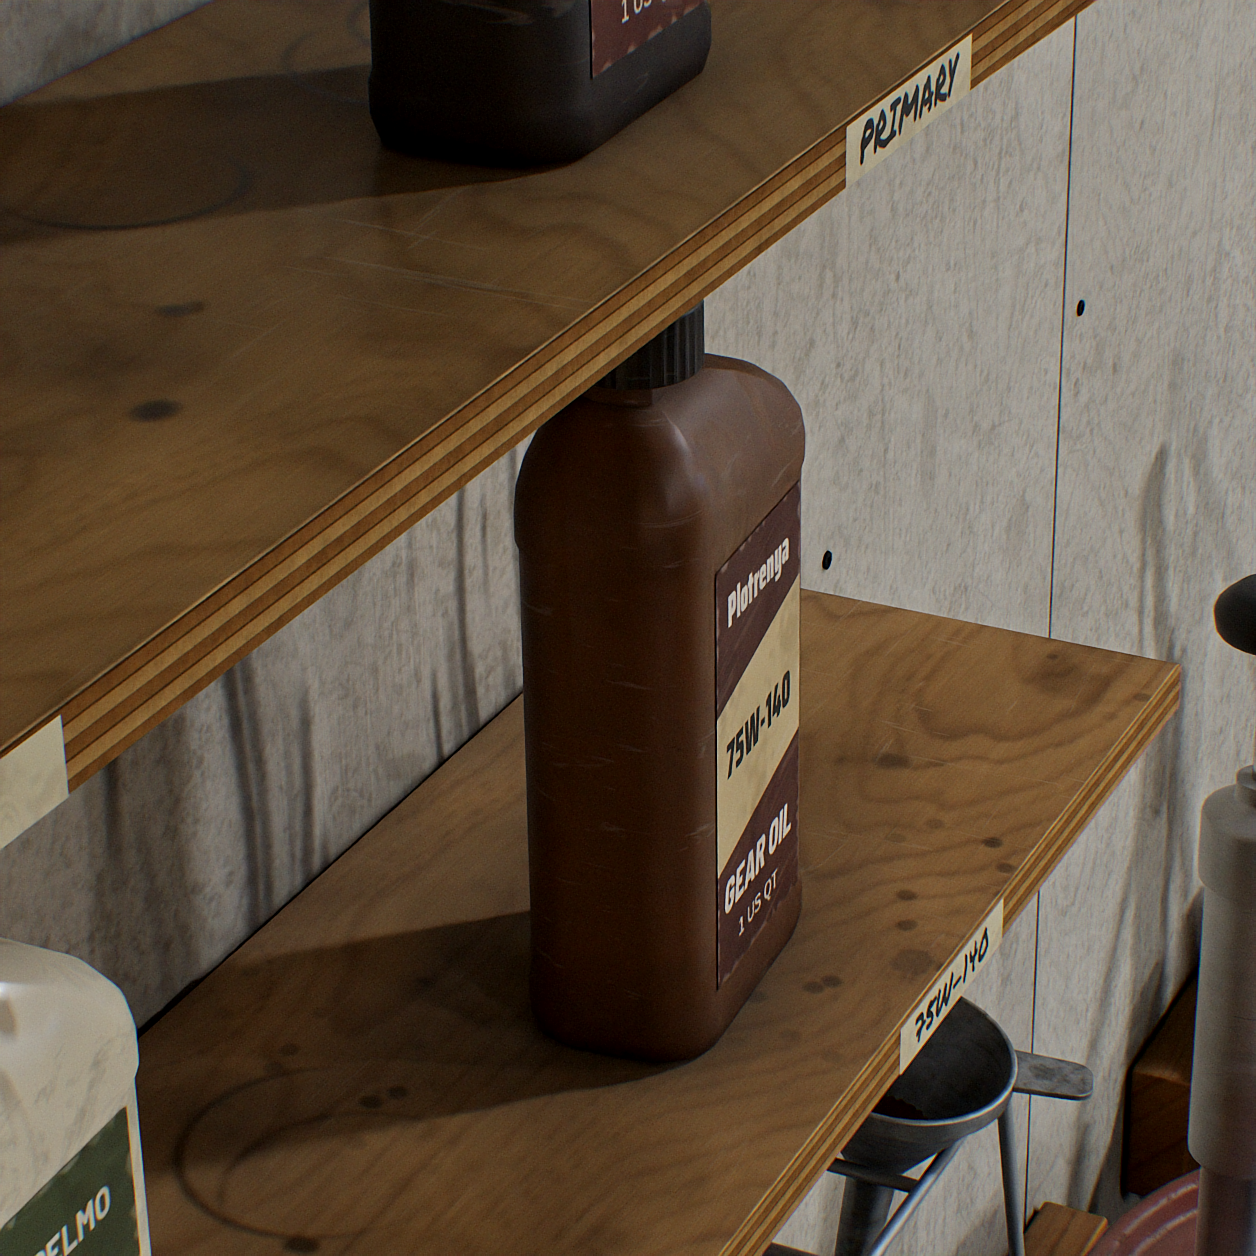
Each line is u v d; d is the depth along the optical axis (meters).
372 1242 0.980
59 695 0.627
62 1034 0.738
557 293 0.796
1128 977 2.097
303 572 0.692
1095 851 1.983
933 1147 1.362
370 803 1.189
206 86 0.932
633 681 0.997
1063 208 1.720
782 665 1.060
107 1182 0.762
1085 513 1.847
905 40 0.958
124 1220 0.772
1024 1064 1.381
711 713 1.009
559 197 0.852
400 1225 0.987
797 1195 1.019
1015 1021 1.907
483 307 0.789
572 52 0.857
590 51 0.863
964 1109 1.396
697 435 0.981
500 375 0.755
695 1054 1.055
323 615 1.135
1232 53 1.928
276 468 0.713
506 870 1.158
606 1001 1.049
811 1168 1.025
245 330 0.779
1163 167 1.854
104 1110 0.755
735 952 1.062
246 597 0.674
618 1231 0.983
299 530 0.688
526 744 1.029
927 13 0.979
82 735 0.632
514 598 1.258
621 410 0.975
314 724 1.144
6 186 0.866
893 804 1.192
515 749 1.231
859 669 1.280
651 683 0.996
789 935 1.111
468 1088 1.046
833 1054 1.059
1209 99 1.905
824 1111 1.033
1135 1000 2.121
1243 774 1.654
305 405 0.742
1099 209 1.771
